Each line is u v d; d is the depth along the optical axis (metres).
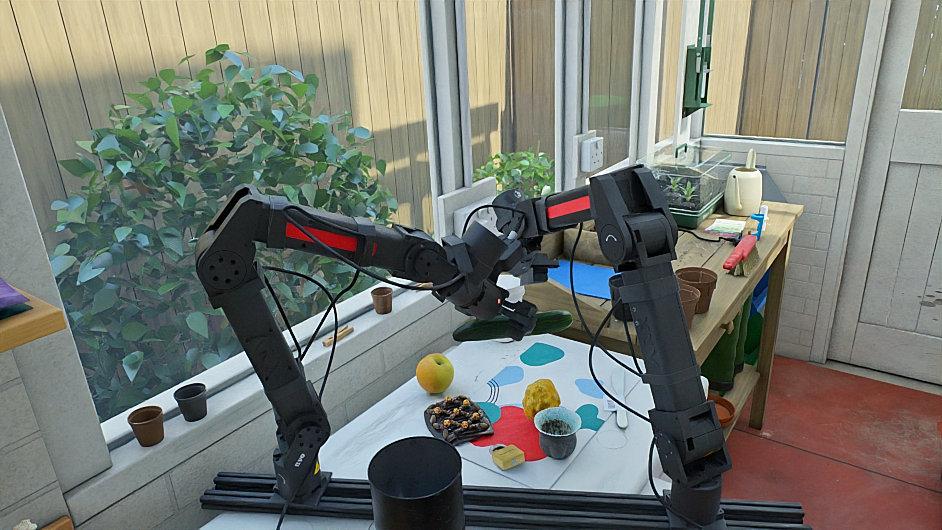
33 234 0.733
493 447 0.999
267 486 0.929
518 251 0.947
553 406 1.032
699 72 2.365
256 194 0.745
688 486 0.780
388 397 1.158
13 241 0.718
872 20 2.261
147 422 0.880
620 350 1.385
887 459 2.178
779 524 0.809
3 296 0.559
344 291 0.815
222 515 0.898
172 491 0.926
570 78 1.765
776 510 0.831
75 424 0.811
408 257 0.830
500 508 0.858
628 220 0.799
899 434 2.299
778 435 2.325
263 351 0.794
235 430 1.002
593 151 1.810
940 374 2.538
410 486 0.745
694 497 0.791
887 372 2.667
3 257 0.713
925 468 2.129
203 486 0.968
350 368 1.190
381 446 1.026
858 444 2.258
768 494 2.050
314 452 0.855
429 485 0.746
